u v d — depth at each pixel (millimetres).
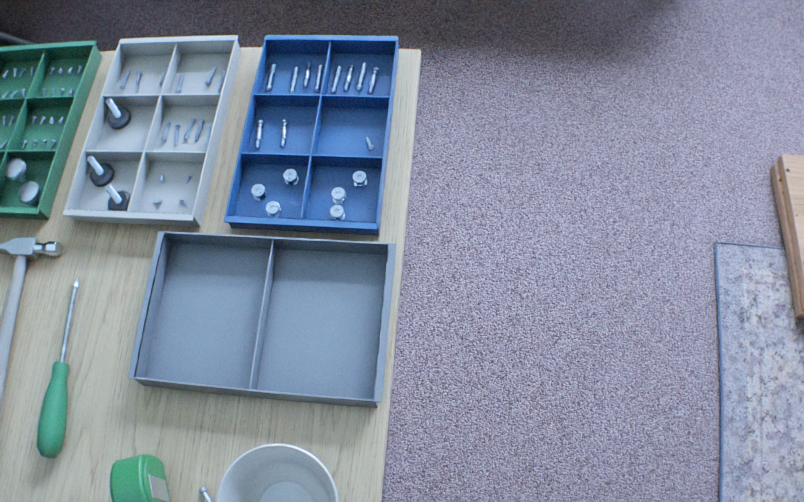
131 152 798
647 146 1531
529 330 1379
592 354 1353
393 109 828
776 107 1562
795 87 1584
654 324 1370
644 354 1347
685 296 1390
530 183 1506
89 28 1759
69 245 779
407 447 1301
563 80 1609
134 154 801
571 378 1337
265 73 857
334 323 726
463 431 1308
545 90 1599
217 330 729
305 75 844
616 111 1570
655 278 1408
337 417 690
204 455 679
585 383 1332
